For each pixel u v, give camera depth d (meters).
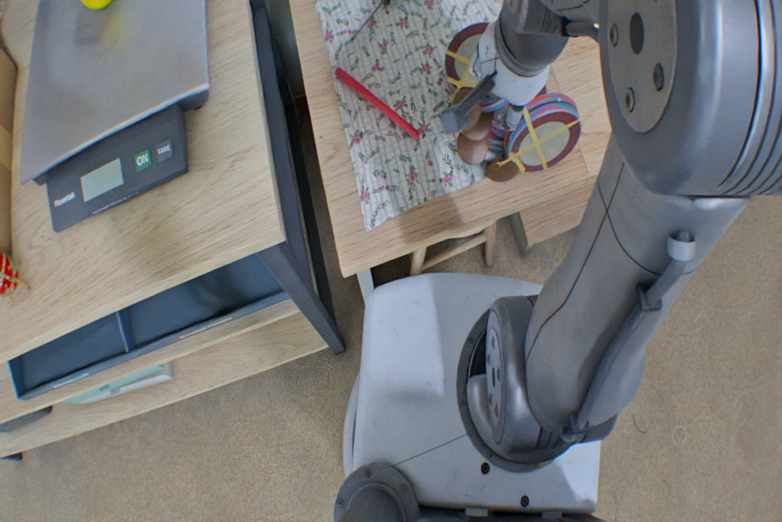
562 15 0.302
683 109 0.130
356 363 1.365
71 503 1.276
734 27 0.111
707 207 0.164
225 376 1.222
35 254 0.538
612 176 0.219
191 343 0.877
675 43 0.129
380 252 0.645
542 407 0.332
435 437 0.509
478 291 0.539
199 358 1.231
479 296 0.538
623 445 1.303
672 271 0.188
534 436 0.377
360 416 0.518
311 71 0.700
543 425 0.360
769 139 0.124
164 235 0.539
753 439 1.283
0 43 0.617
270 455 1.317
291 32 1.214
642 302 0.211
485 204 0.656
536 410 0.351
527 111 0.578
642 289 0.214
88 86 0.532
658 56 0.140
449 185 0.661
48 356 0.866
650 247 0.197
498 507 0.494
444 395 0.518
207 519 1.279
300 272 0.787
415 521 0.441
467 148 0.646
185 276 0.541
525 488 0.496
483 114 0.627
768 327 1.355
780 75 0.114
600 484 1.283
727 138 0.125
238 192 0.547
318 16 0.719
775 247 1.410
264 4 1.047
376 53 0.703
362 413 0.517
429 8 0.718
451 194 0.660
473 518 0.469
